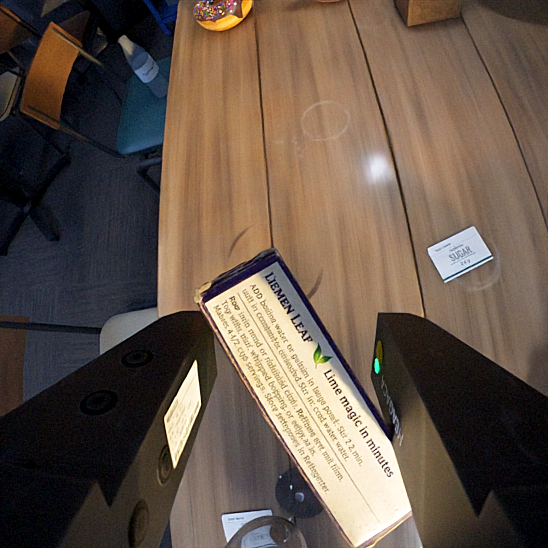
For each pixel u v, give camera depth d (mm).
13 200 1691
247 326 92
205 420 378
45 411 61
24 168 2017
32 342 1636
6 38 1189
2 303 1773
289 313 93
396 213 380
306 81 456
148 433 58
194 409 87
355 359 354
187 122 492
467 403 64
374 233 381
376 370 105
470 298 338
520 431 54
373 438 85
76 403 64
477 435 55
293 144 435
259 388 88
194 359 90
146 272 1537
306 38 478
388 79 425
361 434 85
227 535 335
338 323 368
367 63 442
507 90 379
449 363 78
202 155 468
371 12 462
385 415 93
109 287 1574
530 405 61
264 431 359
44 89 753
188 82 515
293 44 481
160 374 76
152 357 82
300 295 94
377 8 462
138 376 75
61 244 1734
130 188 1688
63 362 1549
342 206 398
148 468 57
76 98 1991
